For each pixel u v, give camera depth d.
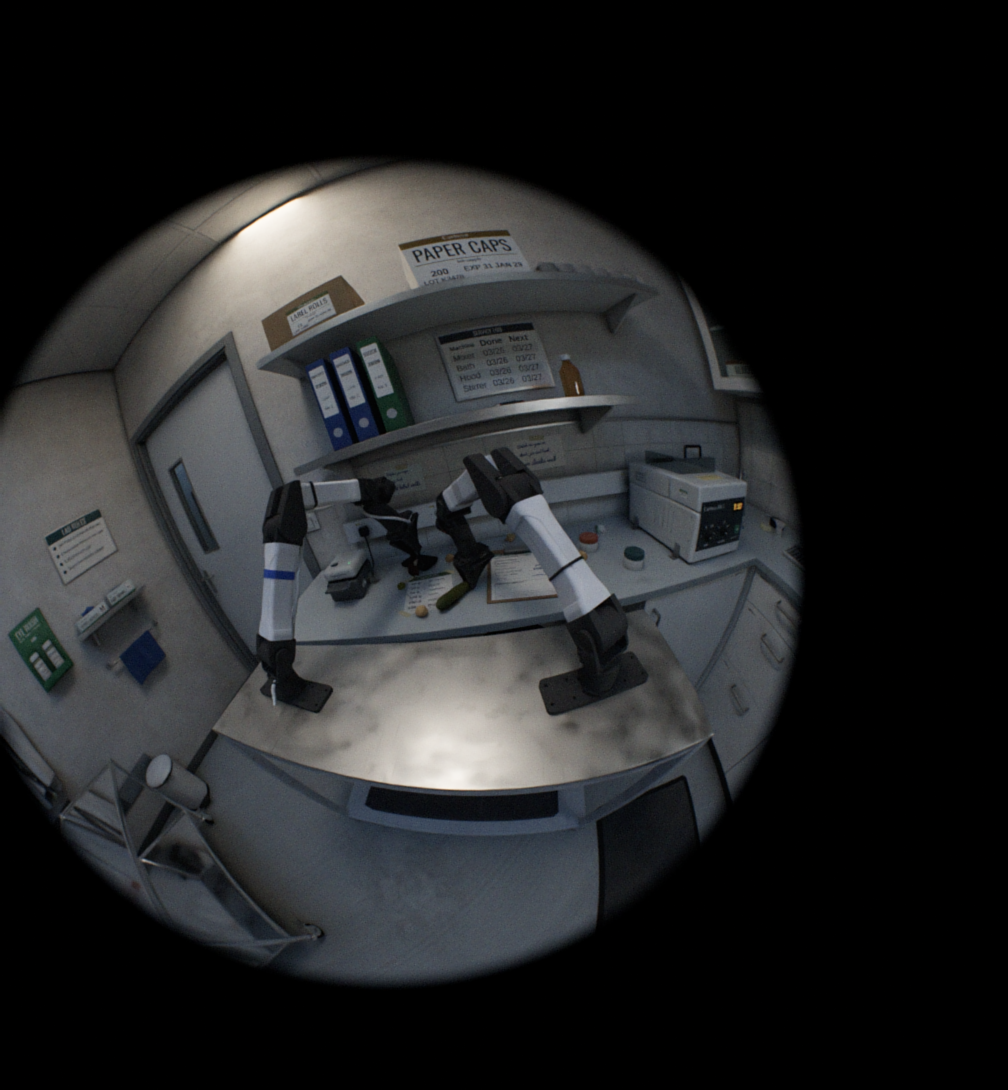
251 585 1.540
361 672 0.550
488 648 0.495
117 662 0.944
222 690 1.695
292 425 0.947
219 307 0.661
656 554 0.538
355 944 0.280
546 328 0.552
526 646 0.461
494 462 0.439
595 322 0.464
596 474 0.739
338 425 0.682
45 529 0.607
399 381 0.732
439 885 0.512
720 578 0.366
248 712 0.513
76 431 0.715
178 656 1.418
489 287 0.397
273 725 0.466
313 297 0.476
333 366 0.592
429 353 0.716
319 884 0.570
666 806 0.340
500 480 0.382
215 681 1.659
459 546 0.685
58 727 0.470
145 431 1.066
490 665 0.456
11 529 0.379
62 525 0.720
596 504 0.823
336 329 0.541
